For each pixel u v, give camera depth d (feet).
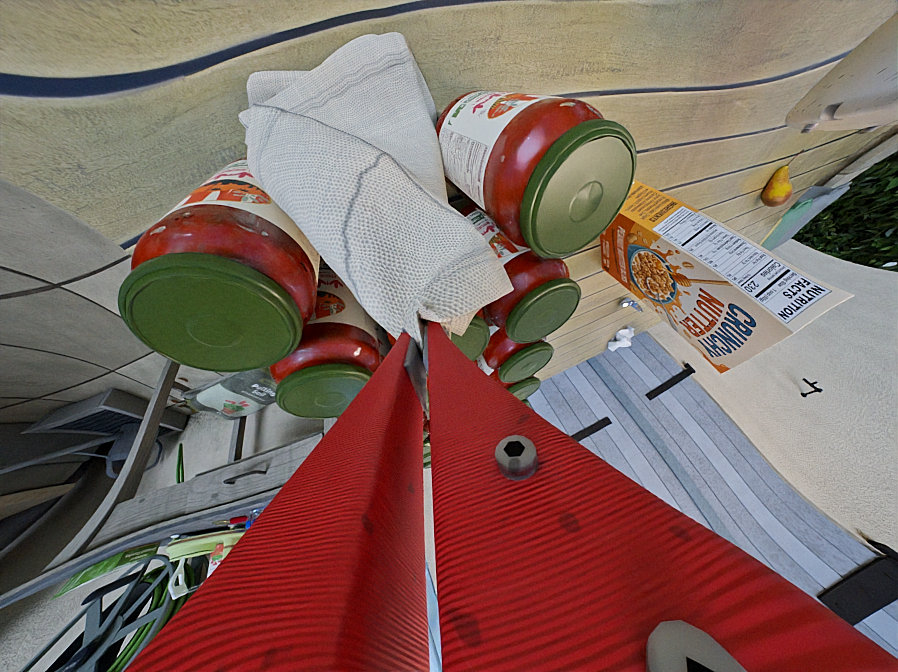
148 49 0.352
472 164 0.473
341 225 0.264
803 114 0.444
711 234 0.781
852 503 2.074
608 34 0.600
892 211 3.940
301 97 0.483
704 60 0.732
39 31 0.327
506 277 0.321
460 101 0.555
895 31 0.378
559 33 0.573
